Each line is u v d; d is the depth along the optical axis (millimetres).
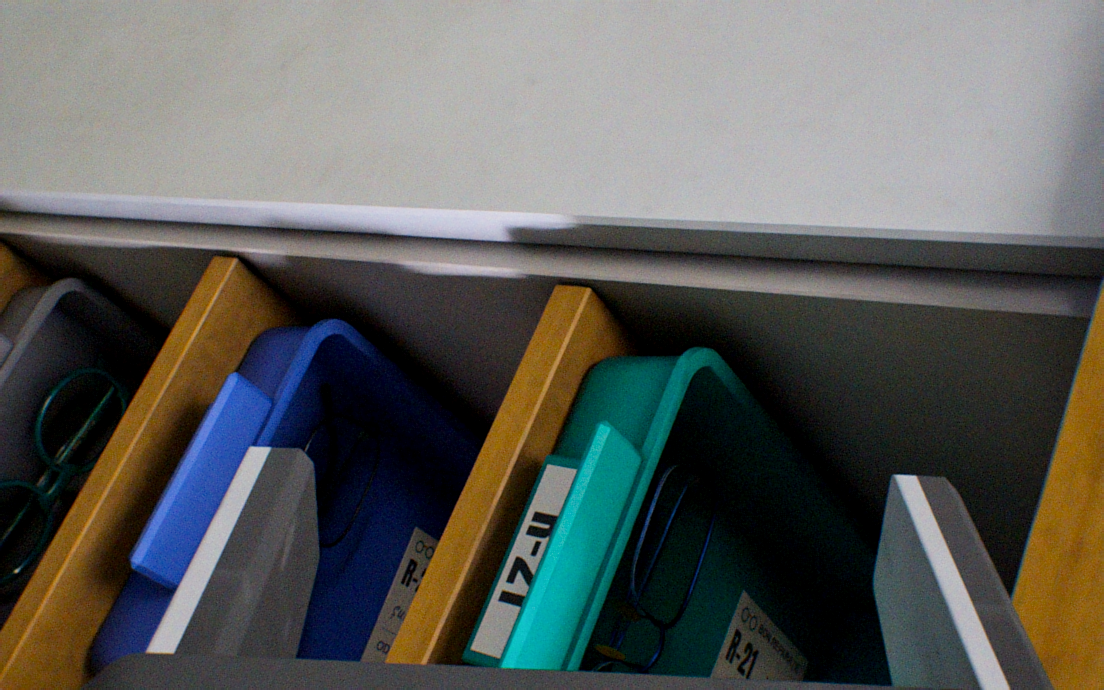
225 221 604
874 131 424
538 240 497
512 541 449
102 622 564
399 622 692
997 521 527
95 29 736
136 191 627
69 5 768
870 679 631
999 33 420
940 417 467
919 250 402
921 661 176
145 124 655
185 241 619
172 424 582
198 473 541
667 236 455
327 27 619
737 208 436
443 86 551
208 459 544
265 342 600
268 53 633
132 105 672
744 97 461
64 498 756
